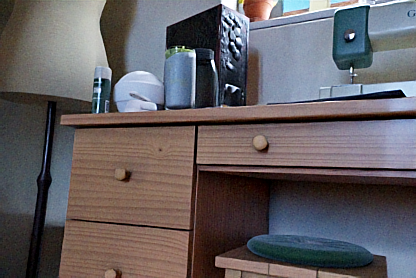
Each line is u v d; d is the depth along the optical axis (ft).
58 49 4.165
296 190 4.013
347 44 2.951
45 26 4.195
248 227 3.548
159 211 2.697
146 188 2.770
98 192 2.955
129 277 2.735
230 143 2.536
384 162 2.128
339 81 3.967
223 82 3.534
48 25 4.208
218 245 2.969
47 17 4.231
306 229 3.923
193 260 2.615
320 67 4.069
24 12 4.222
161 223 2.678
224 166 2.599
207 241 2.803
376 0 3.959
